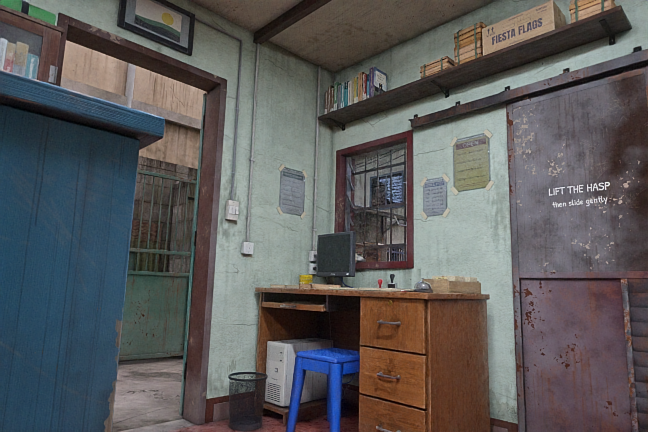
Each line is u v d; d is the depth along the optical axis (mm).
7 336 229
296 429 2401
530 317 2161
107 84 4988
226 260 2653
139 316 4272
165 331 4429
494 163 2440
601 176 2008
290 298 2873
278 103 3058
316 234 3199
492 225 2402
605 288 1952
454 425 1932
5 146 236
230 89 2787
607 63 2038
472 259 2460
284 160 3049
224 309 2613
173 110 5526
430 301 1888
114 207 272
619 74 2008
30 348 235
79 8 2195
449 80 2595
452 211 2587
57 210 250
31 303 237
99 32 2242
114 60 5068
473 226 2481
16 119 240
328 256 2910
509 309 2279
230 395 2588
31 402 233
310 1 2555
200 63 2651
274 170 2978
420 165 2791
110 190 271
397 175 14597
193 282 2652
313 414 2625
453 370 1967
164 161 5223
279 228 2963
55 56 1798
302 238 3100
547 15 2139
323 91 3391
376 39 2996
